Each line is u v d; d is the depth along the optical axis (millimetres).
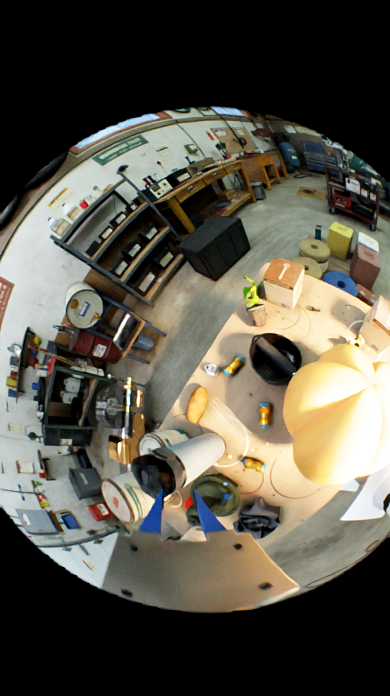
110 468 1549
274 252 1286
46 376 1264
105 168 469
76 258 1094
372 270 541
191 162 939
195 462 235
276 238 1317
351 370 158
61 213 576
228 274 1453
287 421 221
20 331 875
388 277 655
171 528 993
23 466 720
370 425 101
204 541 60
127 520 233
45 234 595
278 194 1524
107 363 2017
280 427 336
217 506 256
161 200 988
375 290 749
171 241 1848
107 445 1654
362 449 94
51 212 460
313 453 142
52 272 946
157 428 1315
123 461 917
